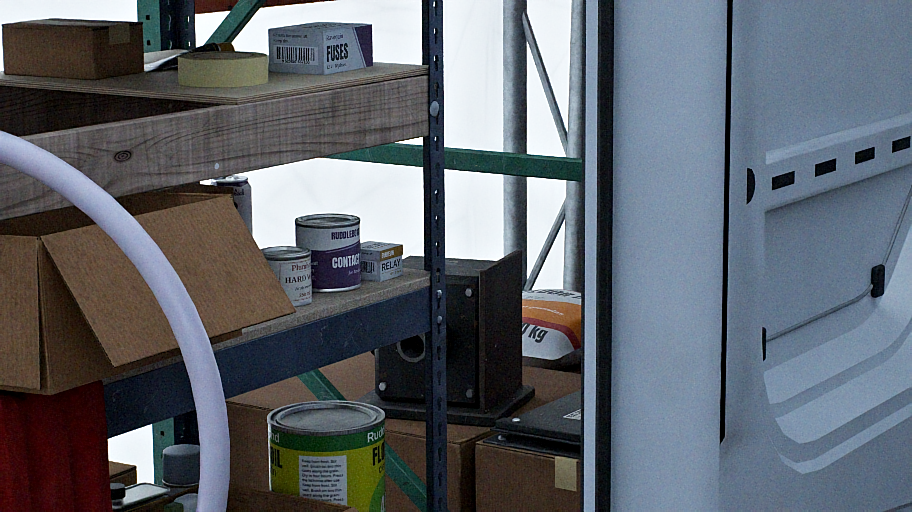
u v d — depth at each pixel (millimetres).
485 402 4171
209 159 2526
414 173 5763
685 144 1401
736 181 1421
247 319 2356
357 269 2867
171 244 2334
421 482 4004
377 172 5617
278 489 2944
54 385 2219
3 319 2223
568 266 6044
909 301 1845
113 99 3059
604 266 1425
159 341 2234
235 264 2394
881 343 1795
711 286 1420
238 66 2672
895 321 1827
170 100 3165
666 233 1417
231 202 2451
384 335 2875
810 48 1661
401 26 5643
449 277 4179
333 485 2910
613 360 1452
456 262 4309
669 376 1435
